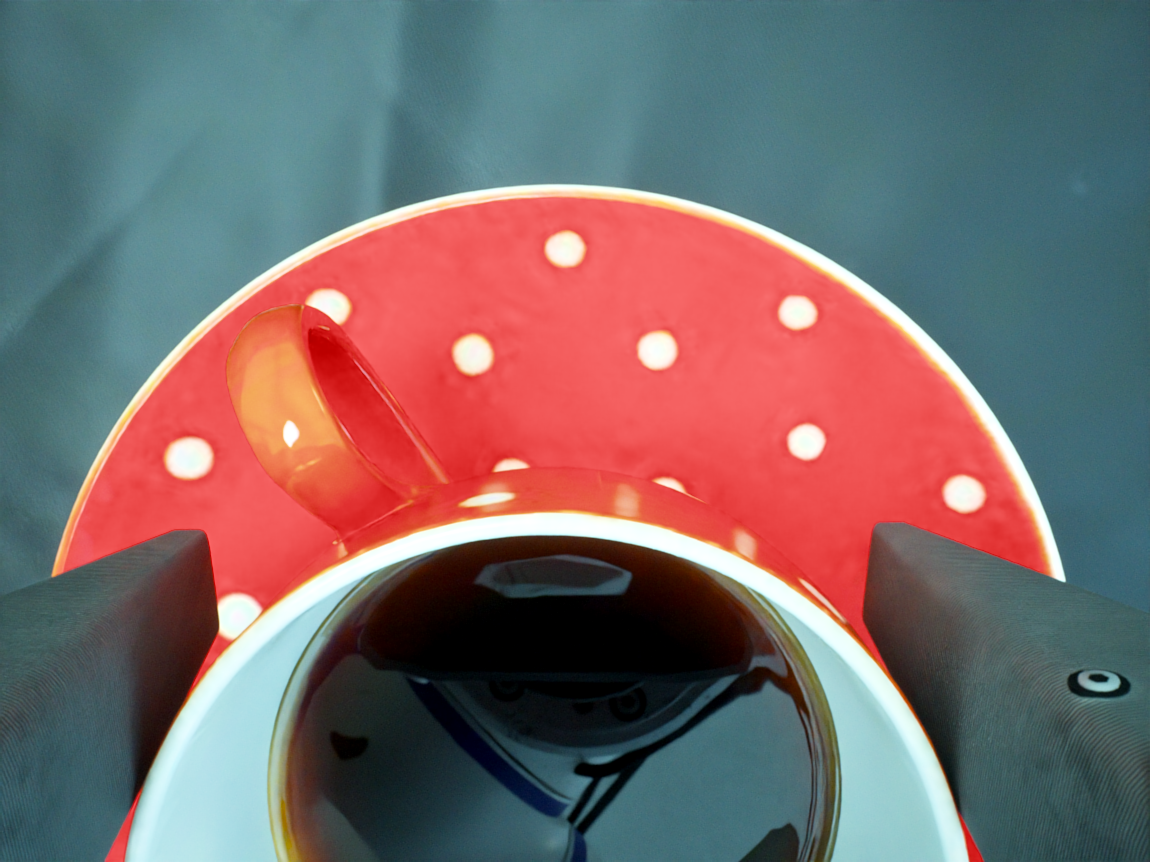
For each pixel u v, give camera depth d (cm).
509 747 12.4
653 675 12.3
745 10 16.0
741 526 10.9
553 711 12.3
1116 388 16.6
